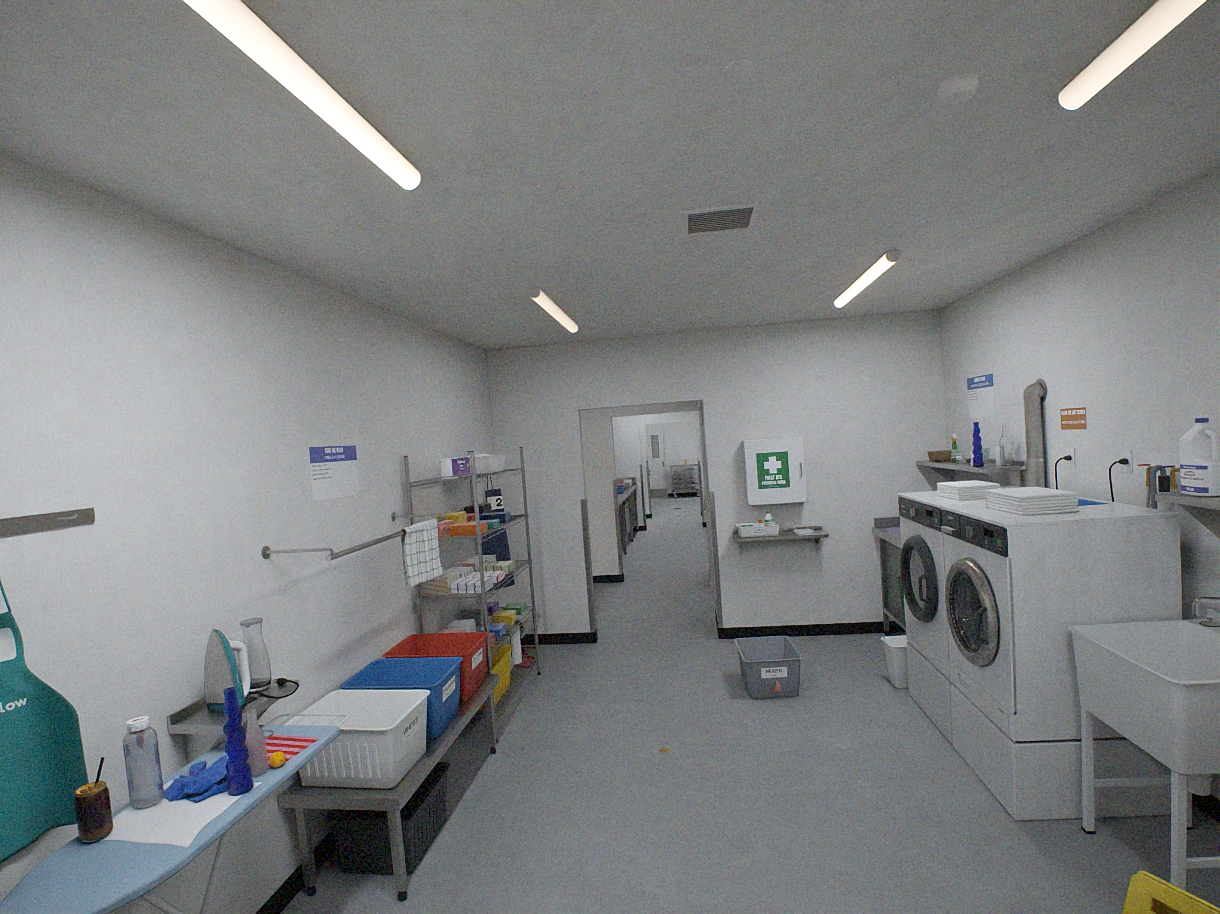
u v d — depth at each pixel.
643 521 12.186
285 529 2.684
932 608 3.470
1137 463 2.907
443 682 2.995
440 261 2.903
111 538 1.852
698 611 6.355
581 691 4.520
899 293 4.392
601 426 7.894
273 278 2.712
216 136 1.628
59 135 1.536
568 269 3.206
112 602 1.838
